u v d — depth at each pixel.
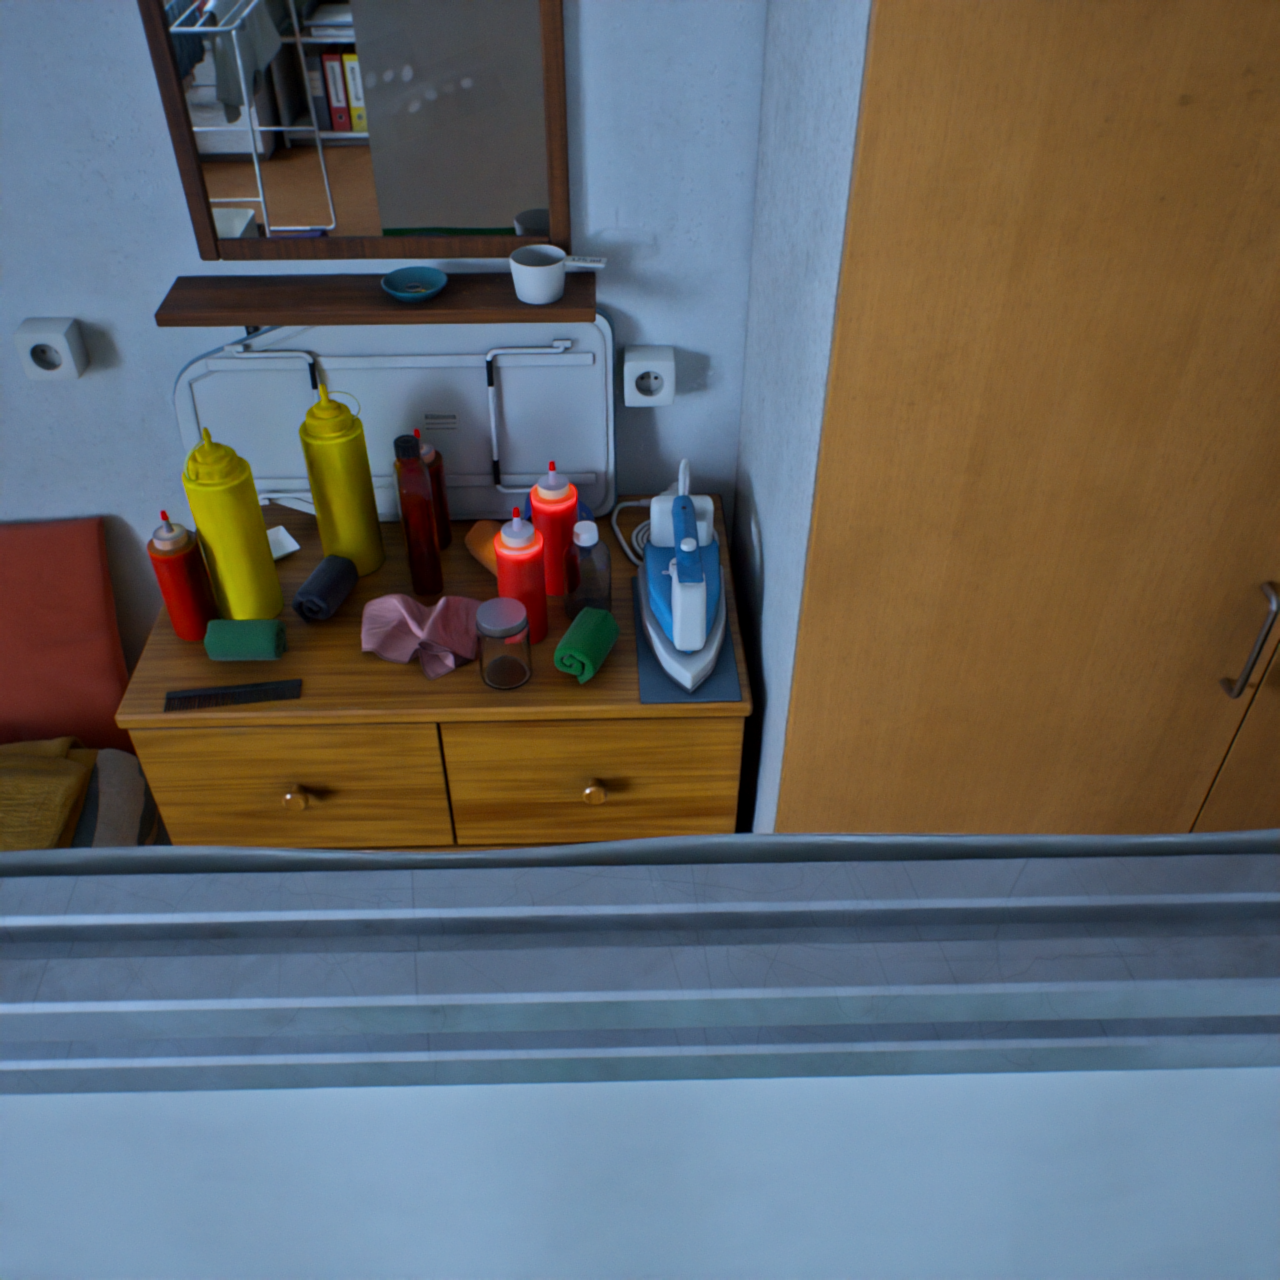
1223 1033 0.302
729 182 1.491
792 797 1.368
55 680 1.804
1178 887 0.305
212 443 1.407
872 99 0.871
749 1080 0.400
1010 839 0.318
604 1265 0.486
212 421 1.627
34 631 1.768
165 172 1.461
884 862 0.311
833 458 1.071
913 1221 0.470
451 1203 0.445
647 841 0.316
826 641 1.214
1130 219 0.936
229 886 0.304
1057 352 1.010
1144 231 0.943
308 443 1.488
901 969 0.287
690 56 1.394
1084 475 1.092
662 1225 0.469
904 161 0.901
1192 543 1.147
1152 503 1.115
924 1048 0.300
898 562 1.151
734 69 1.405
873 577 1.162
